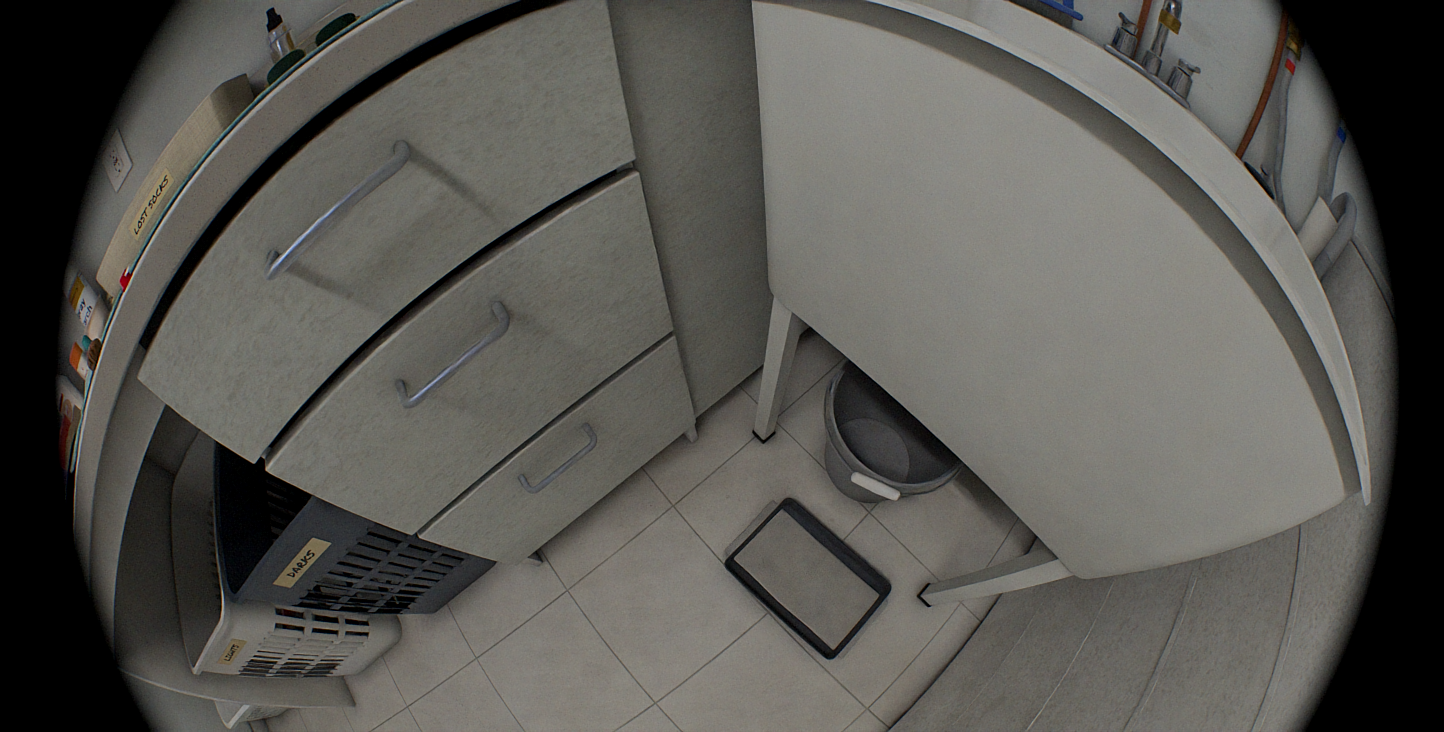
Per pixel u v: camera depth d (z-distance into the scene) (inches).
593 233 14.48
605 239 15.09
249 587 10.05
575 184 12.46
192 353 4.50
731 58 13.26
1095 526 10.05
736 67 13.74
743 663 28.18
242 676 10.47
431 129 7.77
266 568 11.01
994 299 9.50
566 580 31.65
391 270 9.48
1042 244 7.31
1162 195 4.11
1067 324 7.88
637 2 9.33
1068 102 4.72
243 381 6.59
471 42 6.79
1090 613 15.44
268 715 15.48
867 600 29.92
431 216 9.49
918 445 34.22
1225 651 4.42
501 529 22.98
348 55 4.50
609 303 17.66
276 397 7.93
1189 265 4.25
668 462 36.77
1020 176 6.74
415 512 16.27
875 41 7.04
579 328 17.35
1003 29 14.27
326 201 6.61
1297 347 2.12
